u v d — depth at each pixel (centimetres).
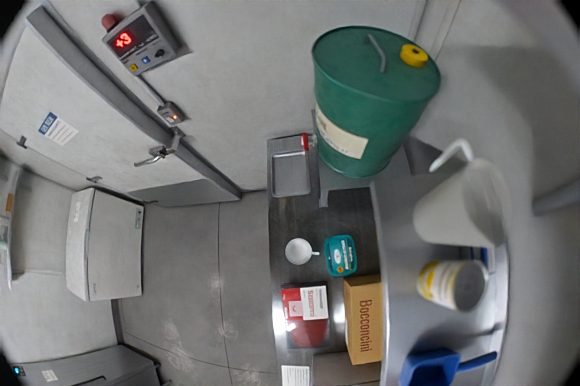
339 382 43.7
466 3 16.5
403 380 20.2
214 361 143.1
